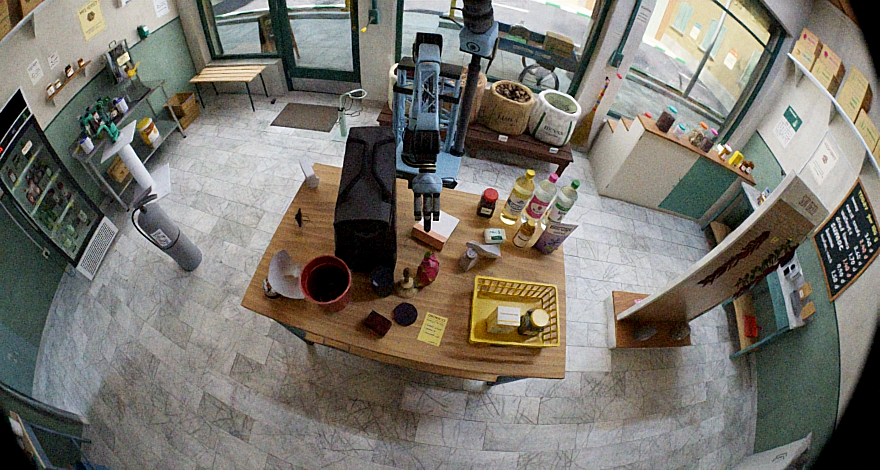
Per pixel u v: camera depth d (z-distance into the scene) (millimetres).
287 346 1510
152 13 1804
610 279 1938
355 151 929
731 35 4729
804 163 1005
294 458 1088
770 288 1136
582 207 2372
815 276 722
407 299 985
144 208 1242
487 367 850
